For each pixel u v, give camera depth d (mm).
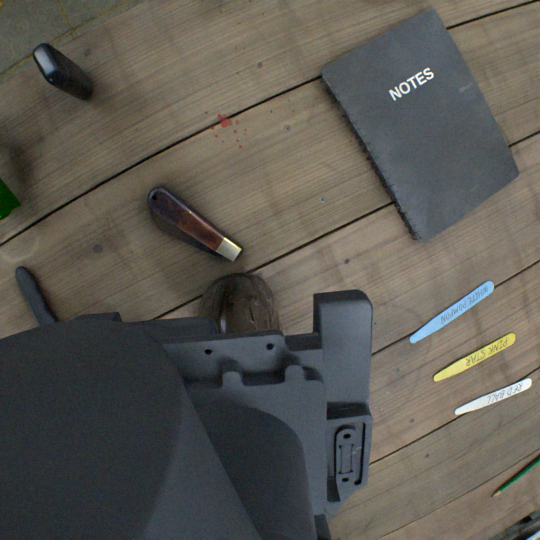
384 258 427
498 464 516
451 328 455
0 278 388
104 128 368
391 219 418
